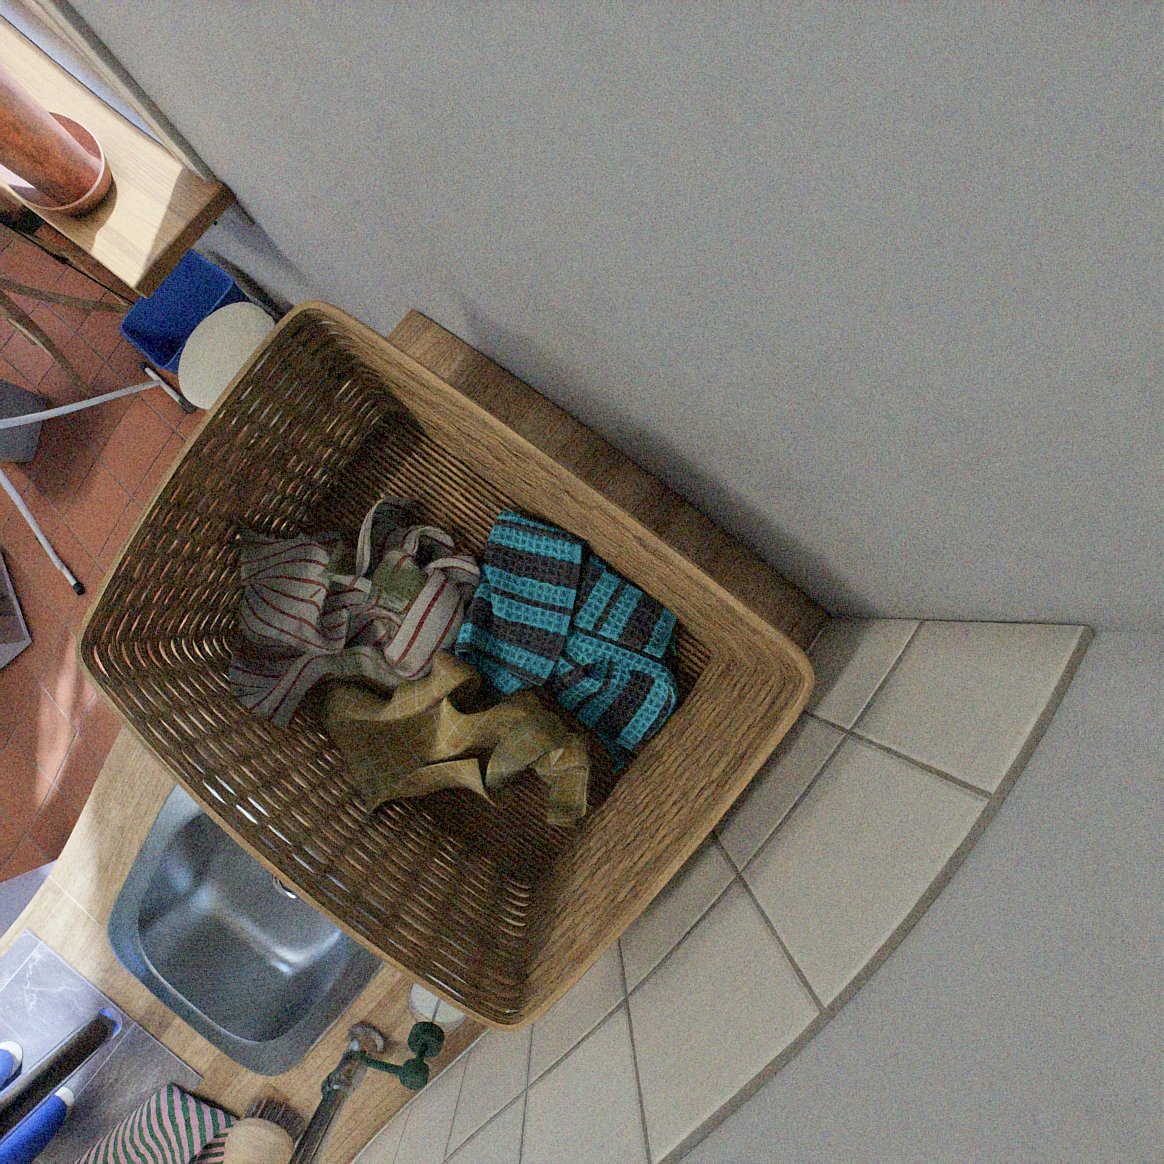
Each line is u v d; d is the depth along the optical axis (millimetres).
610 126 159
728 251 188
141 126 474
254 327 914
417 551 482
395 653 433
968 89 84
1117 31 73
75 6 329
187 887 575
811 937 247
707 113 131
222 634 482
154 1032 479
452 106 189
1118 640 193
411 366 313
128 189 471
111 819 490
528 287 326
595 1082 288
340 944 604
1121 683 179
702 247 195
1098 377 116
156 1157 451
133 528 306
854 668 406
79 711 1374
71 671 1379
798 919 266
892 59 88
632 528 311
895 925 206
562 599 466
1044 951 142
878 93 95
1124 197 84
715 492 443
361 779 458
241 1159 427
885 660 372
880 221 130
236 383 312
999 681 250
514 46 141
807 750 388
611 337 319
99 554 1396
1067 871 154
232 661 452
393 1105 480
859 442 243
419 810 487
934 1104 138
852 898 243
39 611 1385
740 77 112
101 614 316
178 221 469
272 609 472
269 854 306
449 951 339
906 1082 149
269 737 418
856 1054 175
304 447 428
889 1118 145
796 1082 186
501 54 147
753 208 159
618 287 263
